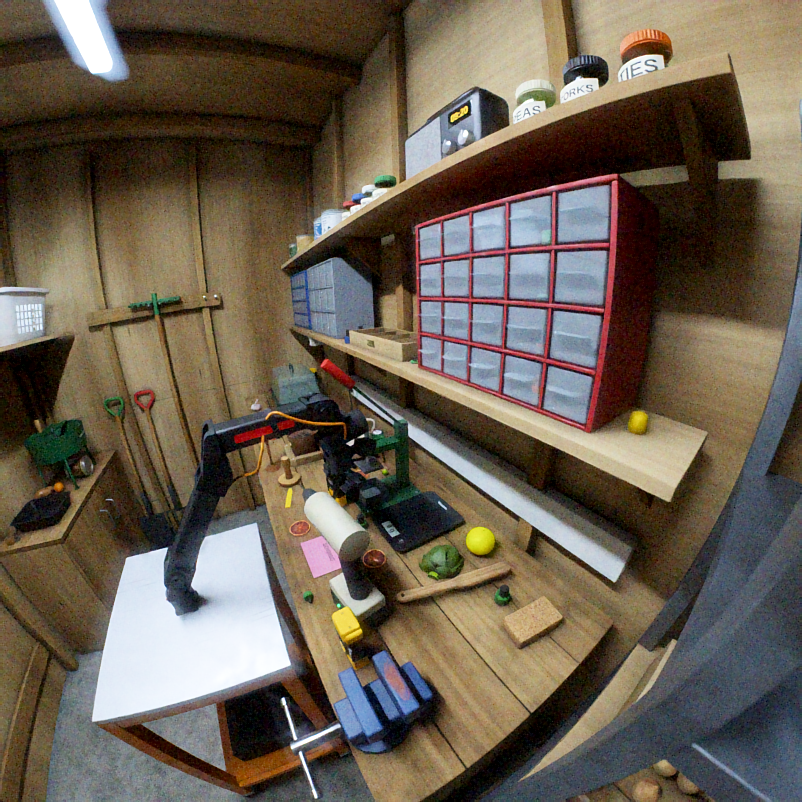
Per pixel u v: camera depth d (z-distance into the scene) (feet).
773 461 0.871
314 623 1.743
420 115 2.360
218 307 5.508
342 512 1.650
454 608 1.844
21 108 1.723
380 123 2.952
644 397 1.418
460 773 0.928
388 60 2.483
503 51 1.440
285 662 1.493
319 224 3.733
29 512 2.829
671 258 1.131
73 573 2.788
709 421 1.127
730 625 0.226
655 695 0.319
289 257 5.931
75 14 0.764
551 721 2.355
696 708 0.237
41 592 2.530
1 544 2.251
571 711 2.100
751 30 0.397
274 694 2.511
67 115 2.340
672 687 0.277
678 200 1.012
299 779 2.213
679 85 0.447
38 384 3.846
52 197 3.155
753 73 0.497
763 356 0.867
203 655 1.452
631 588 1.589
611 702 1.070
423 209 2.092
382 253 3.600
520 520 2.295
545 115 0.809
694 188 0.706
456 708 1.233
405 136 2.591
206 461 1.574
